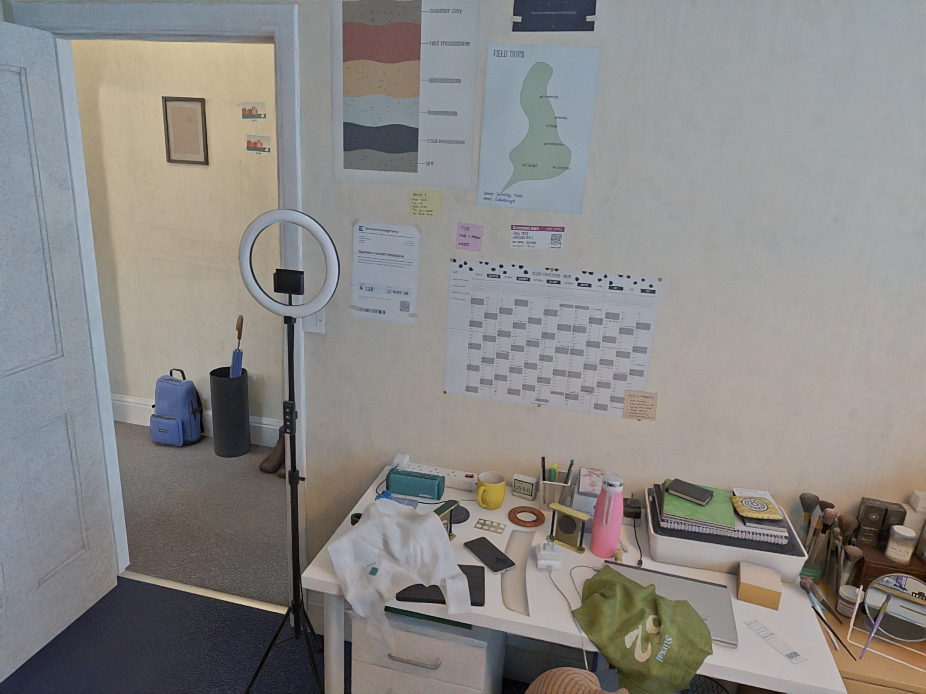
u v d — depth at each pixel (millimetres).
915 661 1543
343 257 1986
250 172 3405
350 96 1843
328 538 2295
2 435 2008
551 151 1753
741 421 1831
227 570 2728
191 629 2393
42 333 2121
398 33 1765
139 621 2418
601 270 1809
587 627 1441
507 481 2061
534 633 1452
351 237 1962
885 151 1568
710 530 1667
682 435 1883
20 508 2105
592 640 1416
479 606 1496
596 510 1683
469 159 1811
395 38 1770
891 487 1781
